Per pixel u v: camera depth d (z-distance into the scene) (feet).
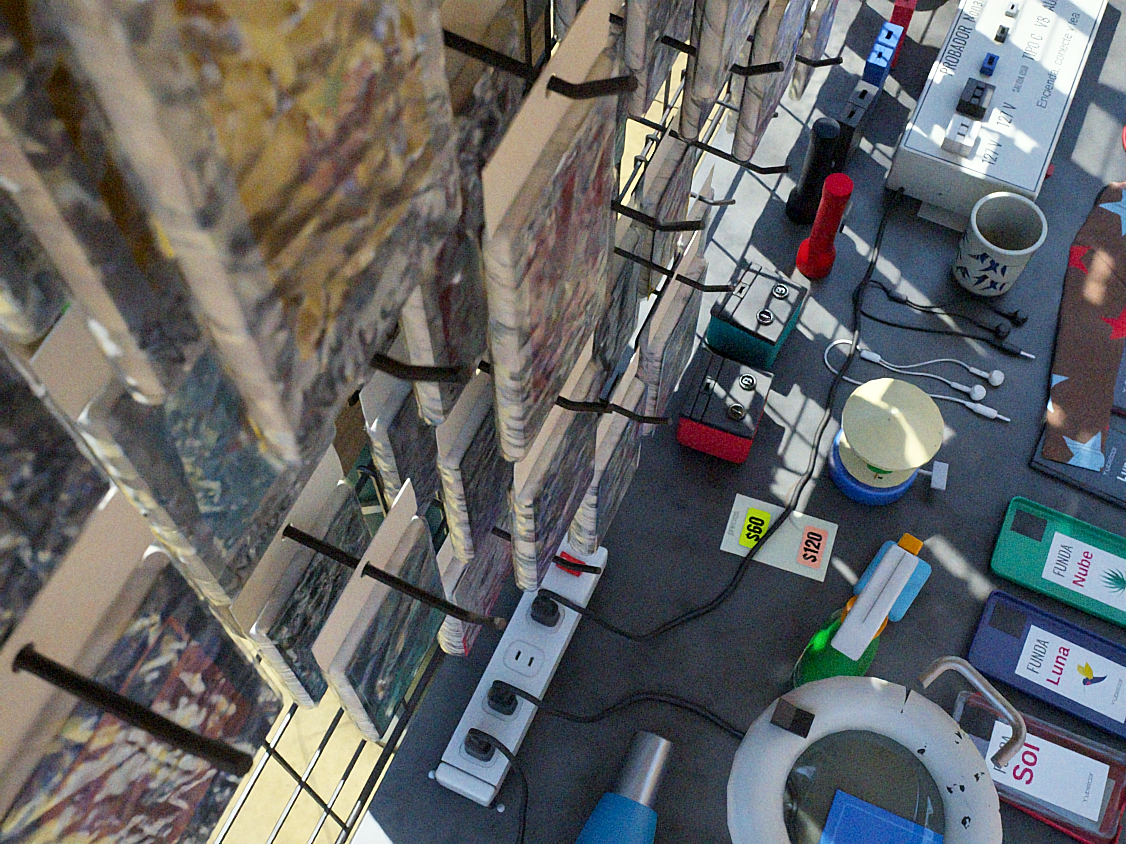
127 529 1.015
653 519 3.954
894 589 3.086
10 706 0.952
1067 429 4.064
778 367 4.204
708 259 4.398
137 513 1.021
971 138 4.282
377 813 3.546
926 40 4.863
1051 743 3.599
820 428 4.081
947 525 3.949
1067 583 3.856
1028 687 3.710
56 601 0.955
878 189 4.539
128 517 1.009
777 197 4.521
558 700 3.693
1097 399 4.115
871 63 4.408
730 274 4.371
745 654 3.758
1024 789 3.540
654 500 3.983
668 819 3.542
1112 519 3.961
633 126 7.910
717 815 3.547
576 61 1.256
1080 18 4.611
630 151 7.820
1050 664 3.741
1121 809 3.551
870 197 4.523
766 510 3.968
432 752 3.623
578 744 3.636
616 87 1.158
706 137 4.279
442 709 3.680
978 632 3.783
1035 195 4.252
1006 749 2.391
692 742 3.640
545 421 1.780
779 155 4.607
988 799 2.313
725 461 4.046
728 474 4.025
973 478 4.023
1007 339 4.257
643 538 3.925
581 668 3.737
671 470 4.031
